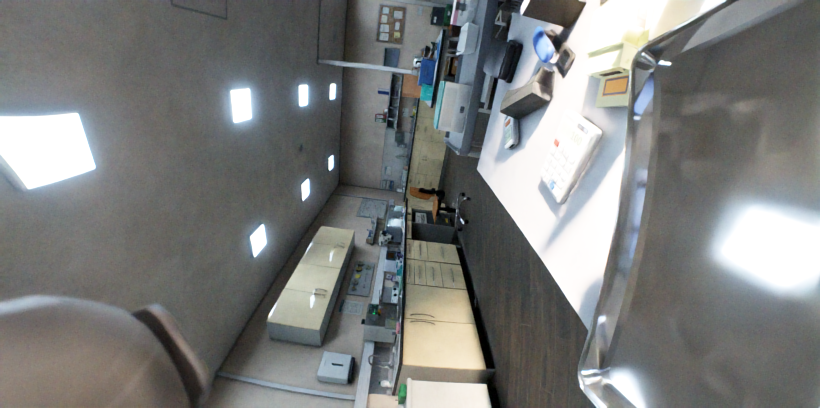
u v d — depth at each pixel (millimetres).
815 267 91
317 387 2321
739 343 108
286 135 3334
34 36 750
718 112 131
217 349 2240
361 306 3328
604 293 209
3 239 740
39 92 776
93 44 913
